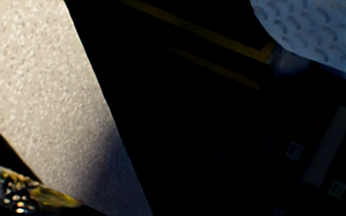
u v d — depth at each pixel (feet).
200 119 11.367
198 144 11.273
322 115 11.089
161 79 12.068
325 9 0.355
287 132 11.006
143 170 12.308
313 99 11.225
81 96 1.736
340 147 11.439
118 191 2.359
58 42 1.502
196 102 11.510
